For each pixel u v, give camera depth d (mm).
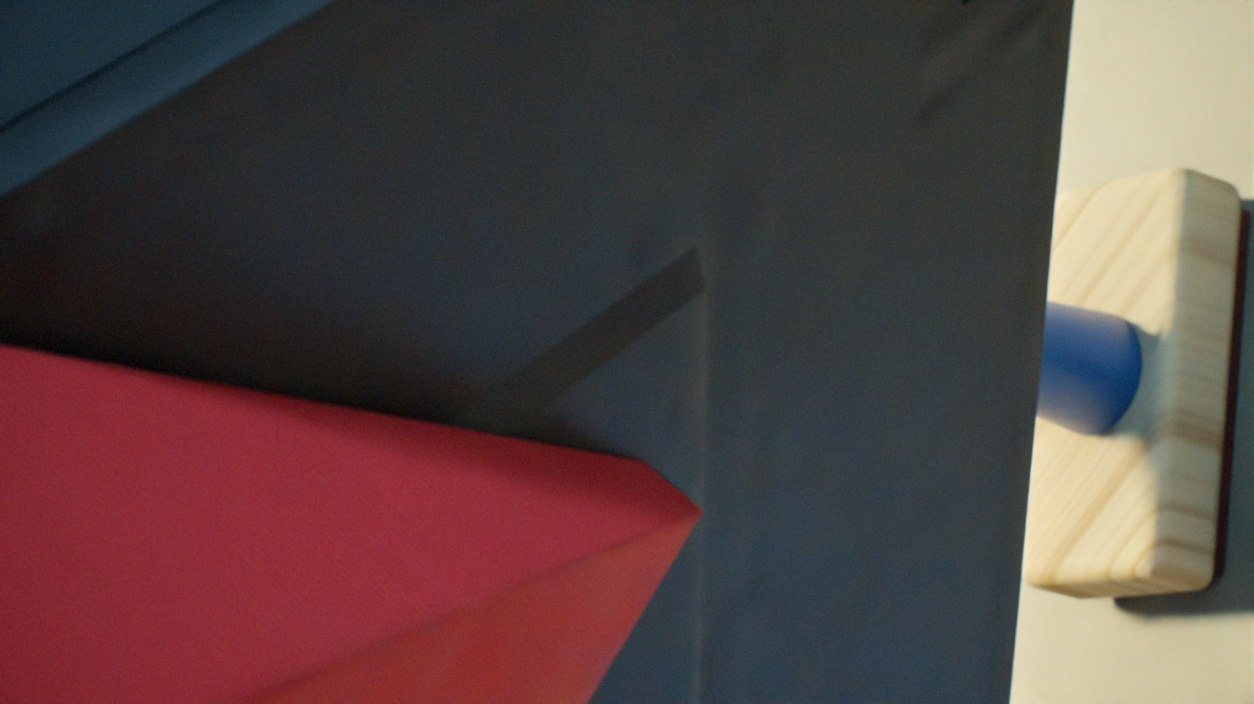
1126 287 516
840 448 109
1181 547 503
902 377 110
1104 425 511
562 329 94
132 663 64
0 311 77
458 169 88
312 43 81
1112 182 524
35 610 63
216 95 79
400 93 85
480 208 89
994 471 118
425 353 90
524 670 88
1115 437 510
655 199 95
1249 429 513
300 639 70
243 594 70
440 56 85
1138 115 547
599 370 96
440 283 89
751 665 110
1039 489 520
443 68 86
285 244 84
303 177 83
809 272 103
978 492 118
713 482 104
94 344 80
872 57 101
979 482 118
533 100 89
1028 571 519
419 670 77
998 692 126
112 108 78
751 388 103
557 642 90
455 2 85
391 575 77
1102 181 550
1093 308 520
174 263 81
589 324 95
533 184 90
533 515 88
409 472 85
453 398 92
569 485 92
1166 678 515
